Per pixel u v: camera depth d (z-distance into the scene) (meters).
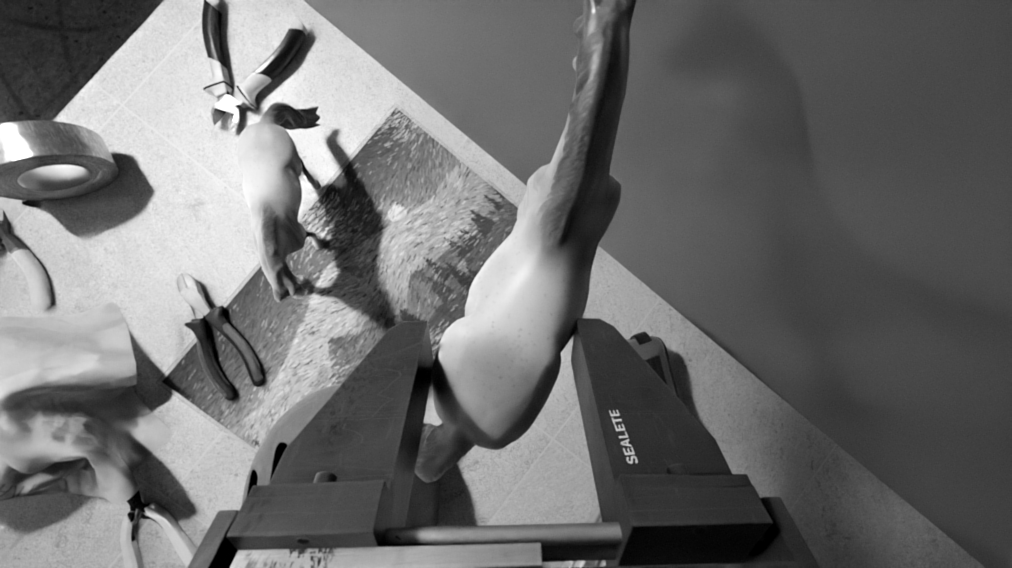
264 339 0.490
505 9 0.248
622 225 0.418
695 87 0.200
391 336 0.160
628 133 0.271
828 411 0.476
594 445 0.136
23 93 1.158
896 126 0.151
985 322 0.202
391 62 0.474
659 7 0.175
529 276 0.158
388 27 0.393
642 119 0.249
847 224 0.208
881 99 0.146
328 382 0.497
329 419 0.129
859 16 0.130
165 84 0.484
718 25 0.164
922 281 0.207
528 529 0.106
